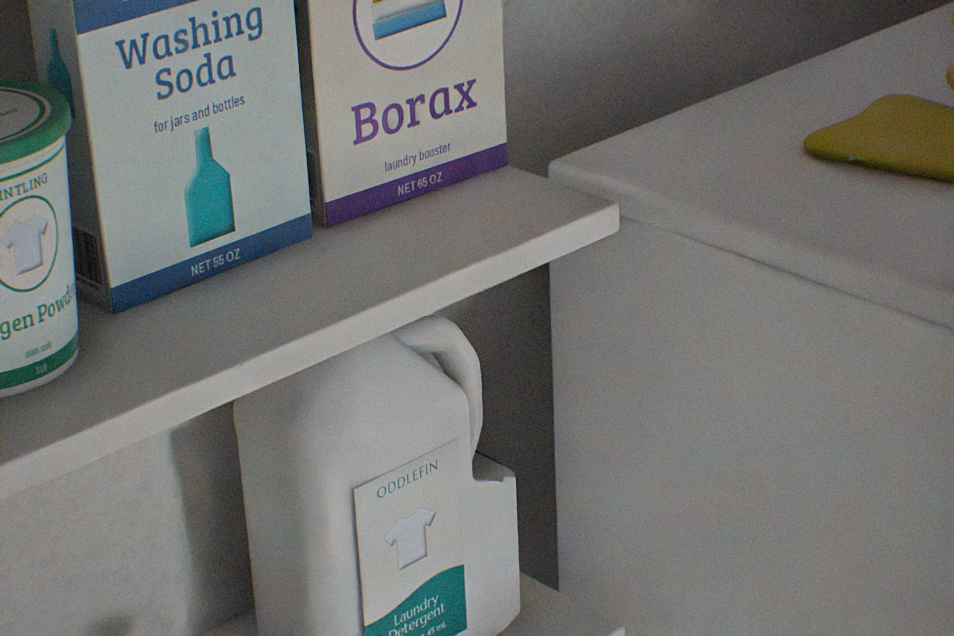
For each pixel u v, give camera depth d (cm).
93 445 99.6
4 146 96.3
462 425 125.6
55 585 126.4
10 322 100.6
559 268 130.5
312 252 117.2
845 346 114.8
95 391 102.6
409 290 112.0
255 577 128.2
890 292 111.1
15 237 98.9
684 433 127.0
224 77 111.1
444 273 113.8
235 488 134.6
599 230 121.4
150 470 129.1
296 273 114.6
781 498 122.5
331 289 112.5
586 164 127.2
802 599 124.1
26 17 113.3
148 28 106.7
